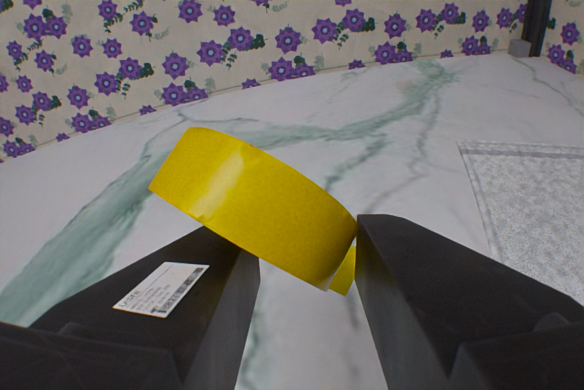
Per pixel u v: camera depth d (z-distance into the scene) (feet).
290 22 1.647
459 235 0.819
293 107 1.572
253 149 0.241
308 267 0.249
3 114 1.618
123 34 1.515
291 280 0.807
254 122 1.510
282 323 0.715
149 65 1.667
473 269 0.192
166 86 1.775
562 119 1.179
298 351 0.655
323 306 0.734
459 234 0.822
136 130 1.700
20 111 1.641
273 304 0.760
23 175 1.581
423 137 1.211
